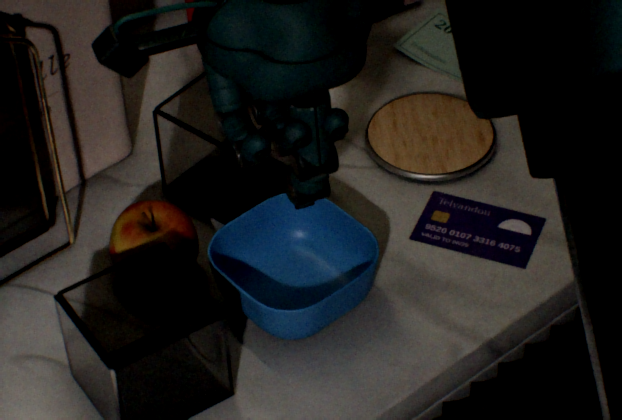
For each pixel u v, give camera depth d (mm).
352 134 1115
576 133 338
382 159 1080
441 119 1112
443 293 988
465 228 1033
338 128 808
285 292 987
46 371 947
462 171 1069
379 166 1087
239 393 929
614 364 351
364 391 926
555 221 1037
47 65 1000
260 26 771
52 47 995
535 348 991
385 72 1172
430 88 1154
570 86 324
